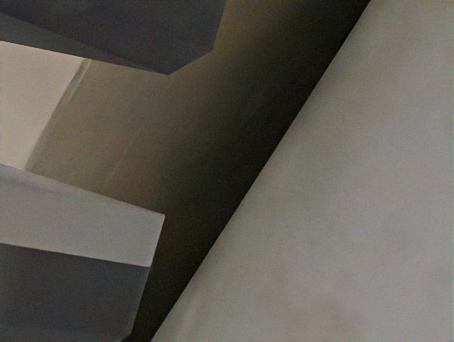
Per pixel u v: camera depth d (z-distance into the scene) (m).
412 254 0.196
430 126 0.192
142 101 0.214
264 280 0.212
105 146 0.215
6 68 0.199
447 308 0.194
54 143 0.200
